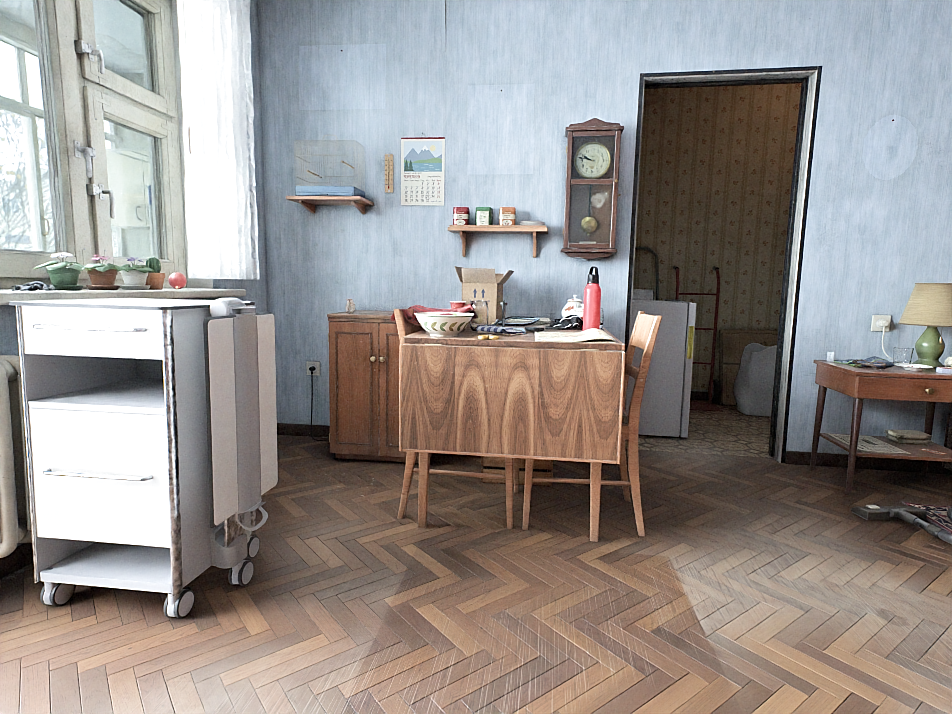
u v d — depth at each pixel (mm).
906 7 2825
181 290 2397
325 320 3381
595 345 1981
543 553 2021
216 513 1565
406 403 2067
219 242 2507
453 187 3196
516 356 1996
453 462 3014
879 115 2890
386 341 2864
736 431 3800
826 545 2151
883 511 2388
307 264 3356
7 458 1638
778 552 2081
